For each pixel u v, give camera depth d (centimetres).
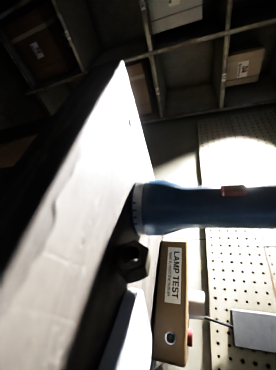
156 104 115.8
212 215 16.1
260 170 65.5
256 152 71.0
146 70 96.3
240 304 44.2
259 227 15.6
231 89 101.1
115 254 13.8
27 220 6.9
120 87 16.3
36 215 7.1
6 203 7.9
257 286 45.3
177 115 101.0
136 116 21.0
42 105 111.1
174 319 25.4
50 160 9.0
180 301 26.5
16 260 6.2
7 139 21.6
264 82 95.9
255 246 51.1
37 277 7.0
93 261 11.1
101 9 94.2
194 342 43.7
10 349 5.7
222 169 71.2
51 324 7.6
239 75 83.3
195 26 84.2
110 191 13.7
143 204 17.3
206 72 109.8
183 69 111.0
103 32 102.7
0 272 5.8
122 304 14.5
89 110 11.4
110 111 14.0
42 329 7.1
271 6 71.6
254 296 44.3
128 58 82.6
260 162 67.7
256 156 69.8
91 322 10.6
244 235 53.9
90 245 10.8
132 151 19.1
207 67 107.5
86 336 10.0
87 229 10.5
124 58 84.2
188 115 99.7
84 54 90.2
